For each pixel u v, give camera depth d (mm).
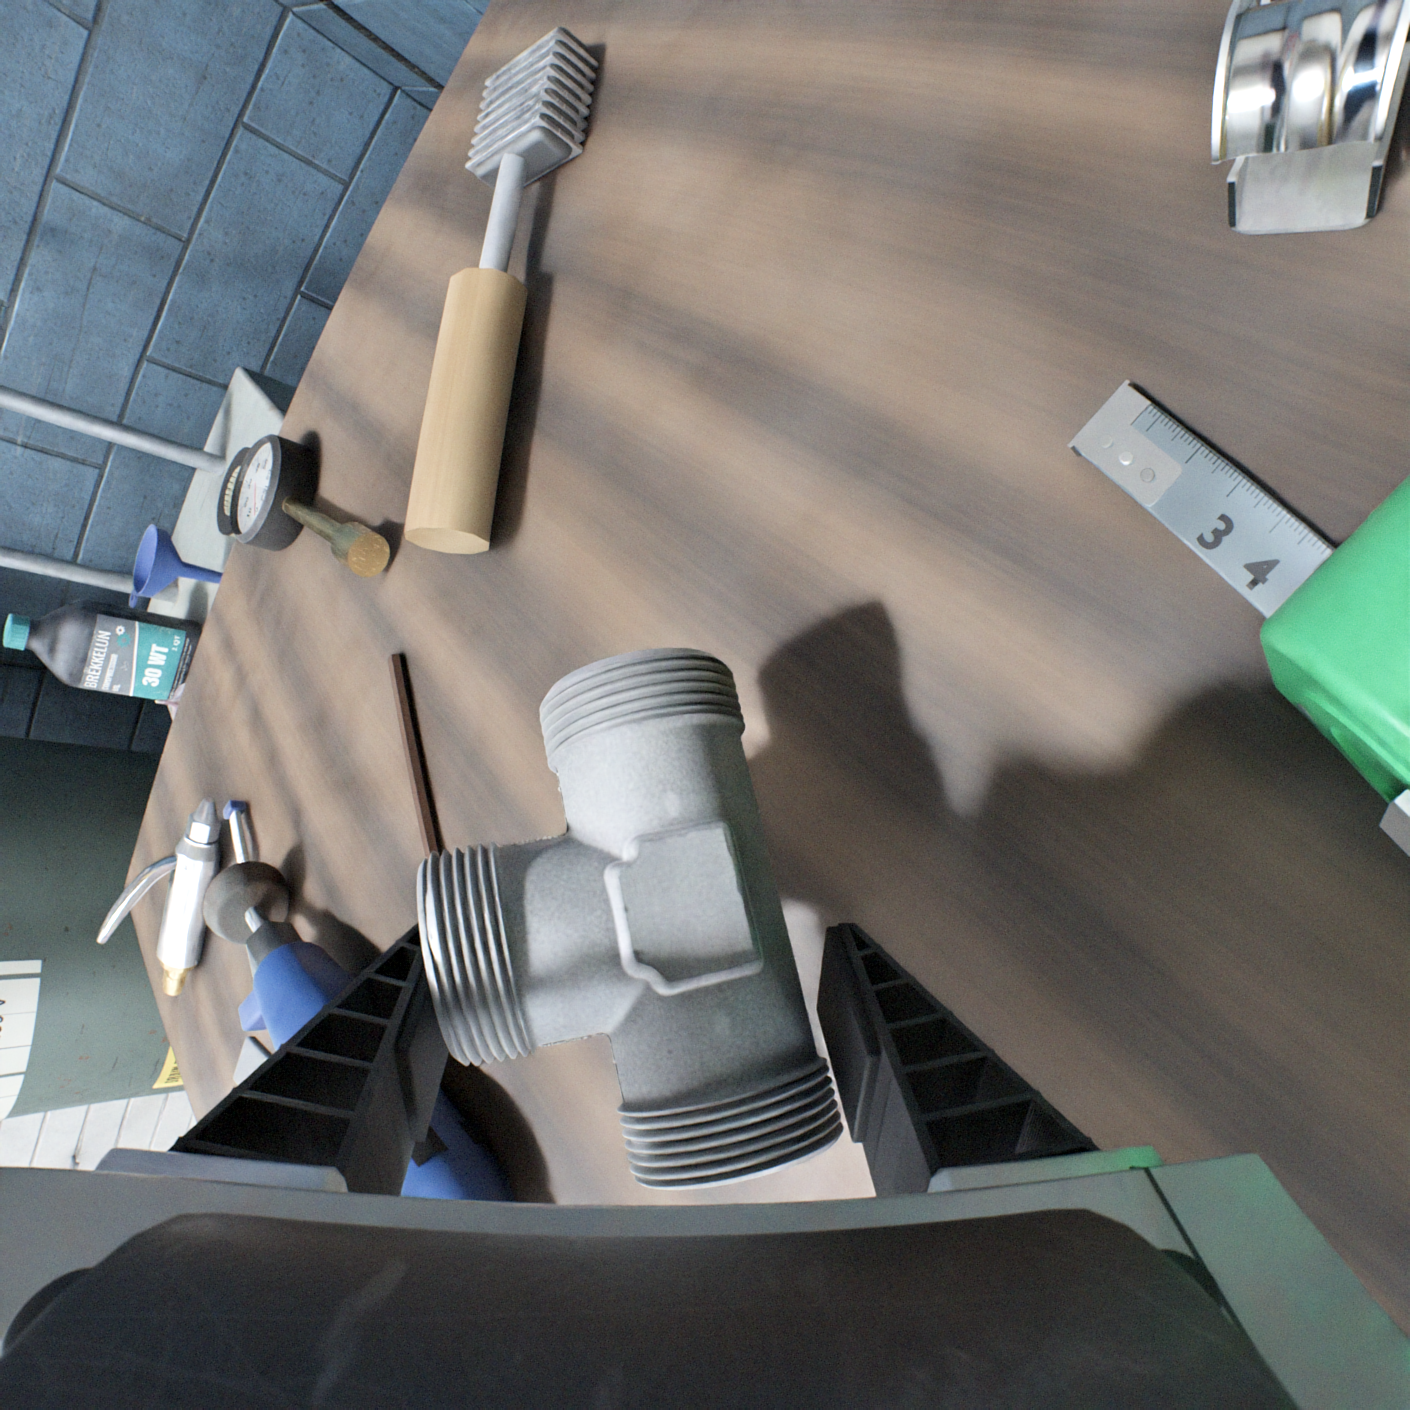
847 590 192
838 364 202
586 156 282
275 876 320
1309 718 122
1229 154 129
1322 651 84
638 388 244
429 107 1312
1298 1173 120
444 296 326
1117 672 153
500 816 254
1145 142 160
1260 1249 58
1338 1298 54
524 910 127
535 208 296
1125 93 164
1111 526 157
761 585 207
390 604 311
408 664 297
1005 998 157
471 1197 208
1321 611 87
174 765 443
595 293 264
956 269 185
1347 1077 119
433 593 294
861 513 192
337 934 306
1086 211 167
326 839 319
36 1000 984
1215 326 148
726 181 236
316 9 1046
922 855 172
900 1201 64
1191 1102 133
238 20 1083
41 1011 990
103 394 1235
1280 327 141
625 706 139
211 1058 371
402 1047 109
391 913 284
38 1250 53
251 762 373
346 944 301
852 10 216
